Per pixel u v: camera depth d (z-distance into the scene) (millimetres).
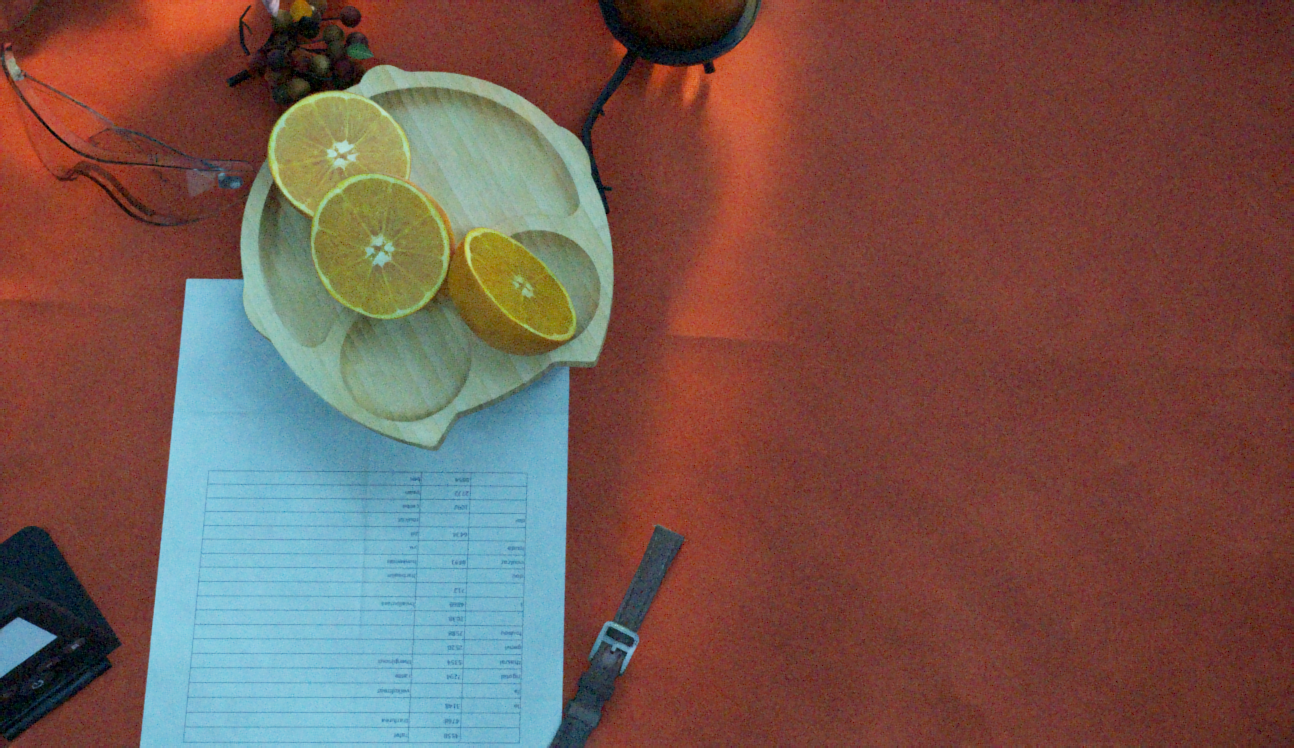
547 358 702
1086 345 762
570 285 727
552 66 803
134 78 798
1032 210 782
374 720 707
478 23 809
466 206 739
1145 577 730
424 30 808
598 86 800
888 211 781
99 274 768
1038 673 717
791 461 744
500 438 746
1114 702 714
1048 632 722
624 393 753
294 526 733
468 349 710
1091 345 762
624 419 749
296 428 746
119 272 768
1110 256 776
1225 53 808
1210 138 794
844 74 803
